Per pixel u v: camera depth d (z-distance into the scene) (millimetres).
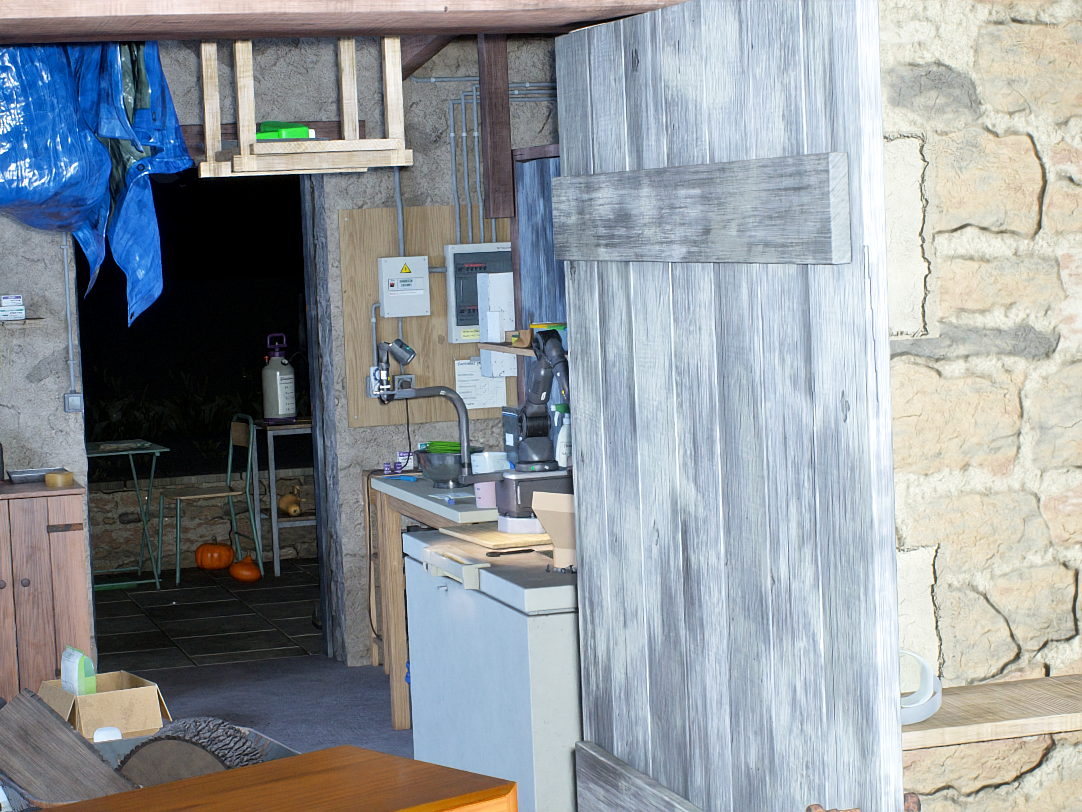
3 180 4939
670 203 2848
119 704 8553
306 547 13442
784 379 2611
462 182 10099
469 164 10099
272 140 5013
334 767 4611
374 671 9953
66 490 9100
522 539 7097
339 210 9929
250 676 9957
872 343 2404
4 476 9629
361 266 9969
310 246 10187
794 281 2568
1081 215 3279
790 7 2533
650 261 2930
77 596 9147
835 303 2471
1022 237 3259
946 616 3245
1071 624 3316
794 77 2534
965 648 3257
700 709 2921
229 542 13314
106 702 8533
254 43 9812
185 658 10437
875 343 2404
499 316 8724
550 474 7245
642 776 3113
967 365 3248
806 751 2616
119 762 6185
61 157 4996
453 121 10041
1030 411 3275
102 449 12380
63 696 8574
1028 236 3261
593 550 3279
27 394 9634
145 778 5775
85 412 21717
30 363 9631
